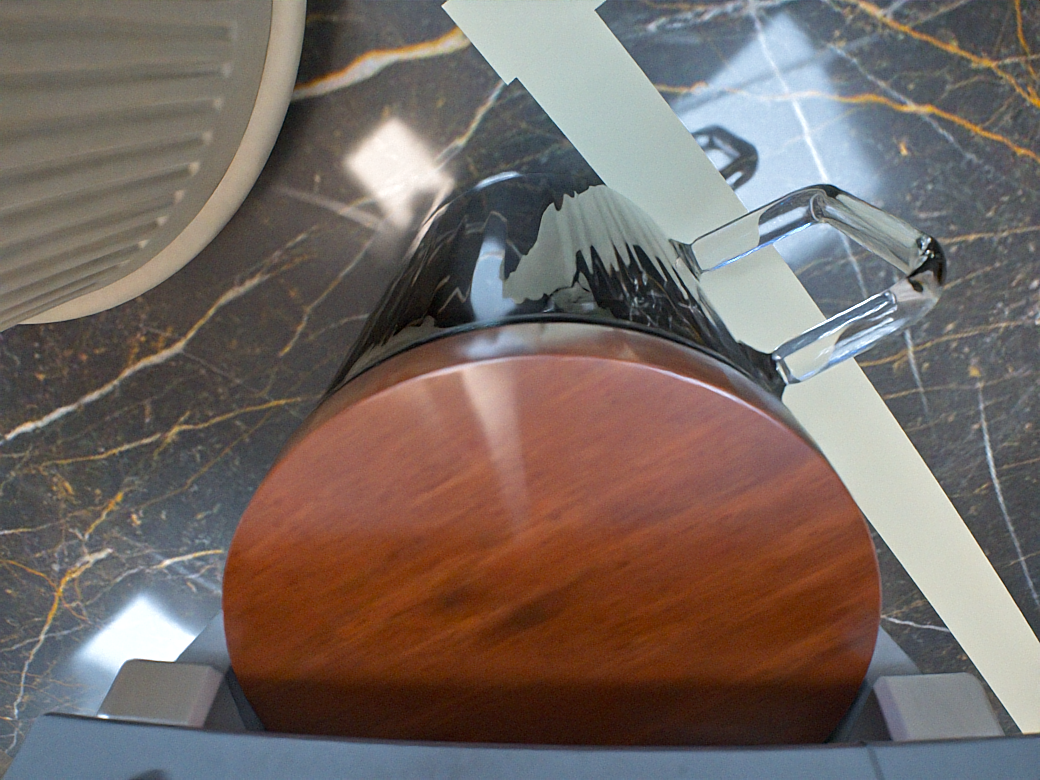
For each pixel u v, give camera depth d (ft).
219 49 0.450
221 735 0.253
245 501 0.795
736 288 0.684
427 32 0.596
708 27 0.590
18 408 0.752
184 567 0.837
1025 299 0.682
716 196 0.649
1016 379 0.718
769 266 0.675
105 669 0.914
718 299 0.689
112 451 0.772
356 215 0.662
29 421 0.759
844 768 0.239
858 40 0.590
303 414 0.749
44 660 0.912
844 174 0.638
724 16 0.586
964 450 0.754
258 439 0.762
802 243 0.665
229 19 0.451
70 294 0.505
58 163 0.348
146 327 0.711
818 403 0.733
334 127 0.630
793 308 0.691
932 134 0.620
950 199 0.644
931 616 0.851
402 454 0.276
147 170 0.433
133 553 0.830
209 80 0.453
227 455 0.771
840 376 0.720
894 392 0.727
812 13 0.582
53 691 0.937
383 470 0.279
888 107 0.612
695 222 0.659
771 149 0.631
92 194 0.395
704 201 0.651
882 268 0.673
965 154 0.626
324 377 0.731
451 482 0.281
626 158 0.637
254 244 0.675
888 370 0.717
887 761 0.240
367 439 0.274
